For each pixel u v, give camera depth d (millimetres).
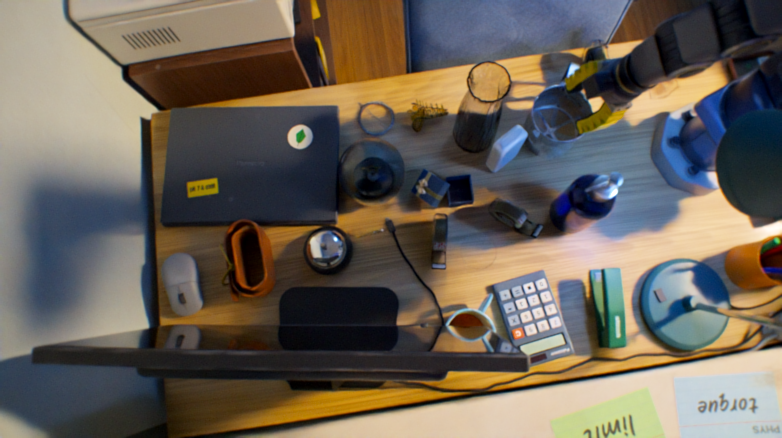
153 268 961
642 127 950
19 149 647
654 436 597
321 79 1439
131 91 969
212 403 867
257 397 868
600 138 947
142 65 928
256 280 907
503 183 934
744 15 404
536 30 978
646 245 907
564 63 978
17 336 600
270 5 827
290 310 883
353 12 1832
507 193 930
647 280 880
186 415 864
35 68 699
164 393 929
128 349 496
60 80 750
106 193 837
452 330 703
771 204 556
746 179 554
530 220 919
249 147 932
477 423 604
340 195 935
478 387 865
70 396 674
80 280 735
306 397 866
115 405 772
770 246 780
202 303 891
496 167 897
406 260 905
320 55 1692
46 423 625
